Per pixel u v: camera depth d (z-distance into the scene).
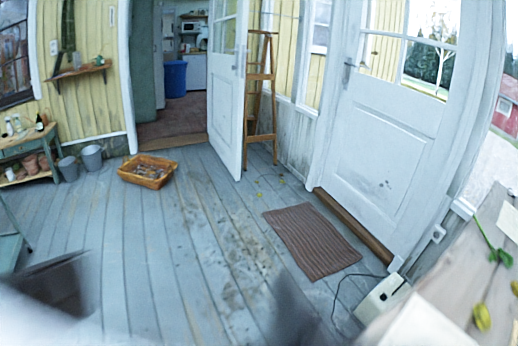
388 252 1.220
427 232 0.918
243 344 0.815
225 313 0.945
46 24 1.160
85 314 0.072
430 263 0.899
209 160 2.183
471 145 0.655
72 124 1.777
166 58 7.610
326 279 1.130
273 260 1.241
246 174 2.007
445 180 0.791
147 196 1.649
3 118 1.299
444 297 0.204
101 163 1.943
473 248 0.270
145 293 0.978
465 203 0.733
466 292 0.201
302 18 1.478
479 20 0.430
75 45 1.416
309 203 1.687
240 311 0.960
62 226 1.249
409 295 0.219
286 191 1.824
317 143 1.650
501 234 0.288
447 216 0.808
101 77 1.700
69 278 0.068
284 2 2.006
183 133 2.735
